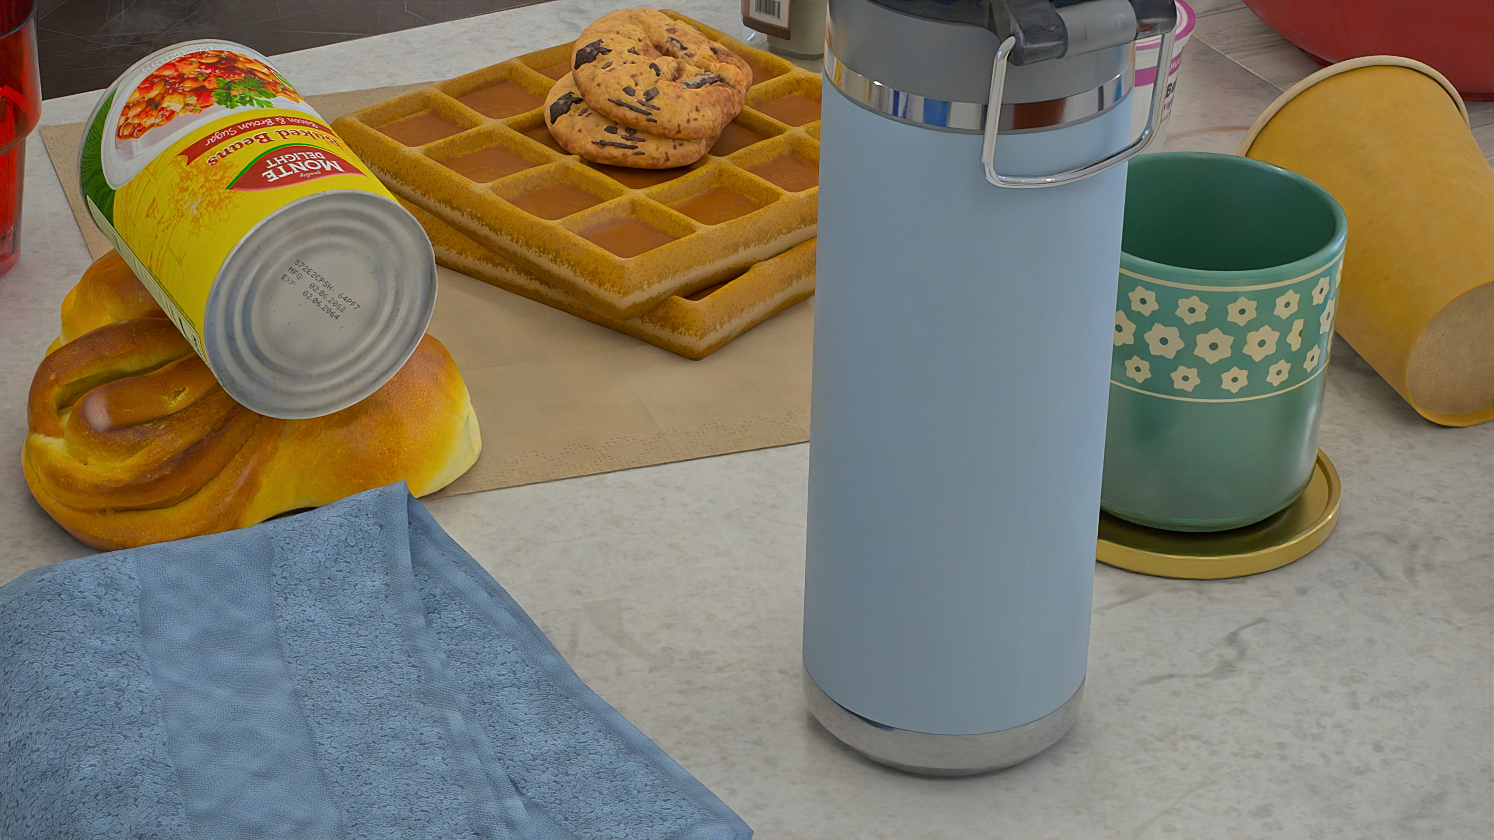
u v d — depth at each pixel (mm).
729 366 1220
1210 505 1107
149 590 1017
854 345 957
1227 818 1005
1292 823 1004
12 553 1108
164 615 1012
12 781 966
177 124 1094
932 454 959
